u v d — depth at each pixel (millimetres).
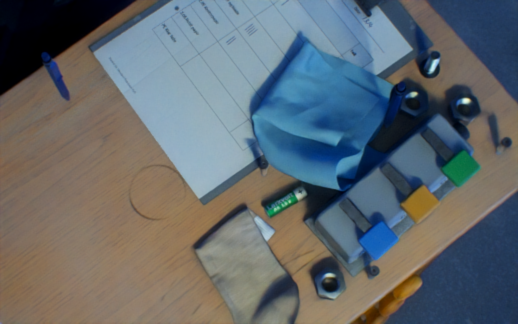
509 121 1157
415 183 1085
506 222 2116
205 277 1112
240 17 1188
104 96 1167
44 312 1102
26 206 1133
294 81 1149
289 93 1144
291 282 1105
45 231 1126
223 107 1159
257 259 1113
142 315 1101
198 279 1111
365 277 1111
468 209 1131
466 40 2222
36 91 1169
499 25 2231
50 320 1100
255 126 1142
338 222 1074
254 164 1142
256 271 1110
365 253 1110
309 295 1106
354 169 1114
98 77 1173
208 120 1155
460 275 2087
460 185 1069
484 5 2243
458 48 1181
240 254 1112
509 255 2098
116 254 1119
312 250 1119
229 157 1144
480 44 2219
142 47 1179
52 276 1113
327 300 1105
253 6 1192
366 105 1142
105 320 1100
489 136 1153
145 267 1115
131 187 1139
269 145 1133
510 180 1139
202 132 1152
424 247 1120
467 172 1071
